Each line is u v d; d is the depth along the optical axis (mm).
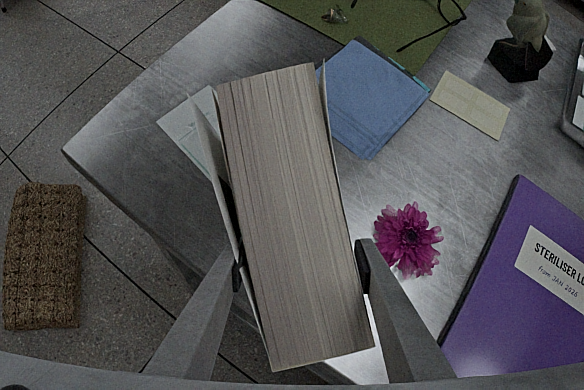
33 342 1233
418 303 477
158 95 572
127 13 1856
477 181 548
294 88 164
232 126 163
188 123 554
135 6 1878
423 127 577
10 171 1482
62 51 1745
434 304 477
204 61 601
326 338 145
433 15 675
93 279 1344
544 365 433
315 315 147
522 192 527
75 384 54
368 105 570
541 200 524
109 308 1309
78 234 1338
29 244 1284
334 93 574
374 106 570
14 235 1302
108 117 553
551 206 522
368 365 445
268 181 157
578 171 570
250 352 1289
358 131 556
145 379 57
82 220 1406
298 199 155
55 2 1889
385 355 113
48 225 1318
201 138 165
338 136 558
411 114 572
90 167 521
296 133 160
